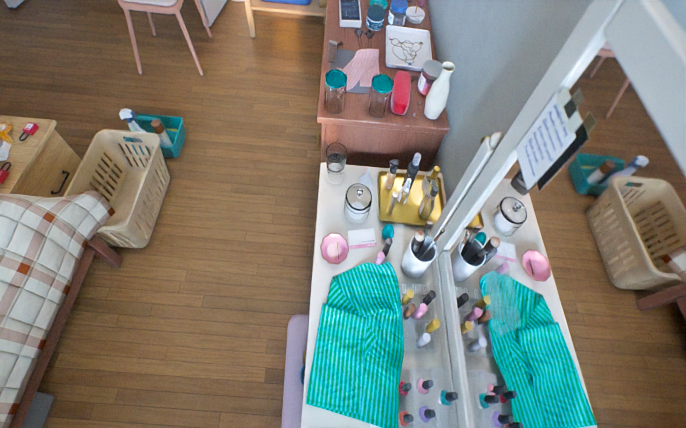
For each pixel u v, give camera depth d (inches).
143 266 65.19
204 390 55.58
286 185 76.37
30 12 101.30
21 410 45.69
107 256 60.85
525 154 19.74
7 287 41.70
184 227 69.75
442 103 38.76
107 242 64.67
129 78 90.11
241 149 80.64
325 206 38.87
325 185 40.30
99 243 58.52
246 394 55.66
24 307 43.45
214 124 83.99
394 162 36.96
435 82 38.00
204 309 61.93
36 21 99.41
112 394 54.52
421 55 46.95
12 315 42.01
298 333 43.69
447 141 42.39
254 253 67.87
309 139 83.46
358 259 35.89
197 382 56.08
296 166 79.16
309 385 29.42
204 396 55.17
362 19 50.60
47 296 46.74
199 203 72.74
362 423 28.59
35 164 55.32
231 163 78.45
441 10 47.92
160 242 67.82
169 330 59.80
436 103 38.76
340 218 38.21
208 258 66.77
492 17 31.87
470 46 36.75
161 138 73.95
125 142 69.29
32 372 45.15
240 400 55.20
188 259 66.43
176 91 88.80
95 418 52.81
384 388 29.88
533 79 24.70
